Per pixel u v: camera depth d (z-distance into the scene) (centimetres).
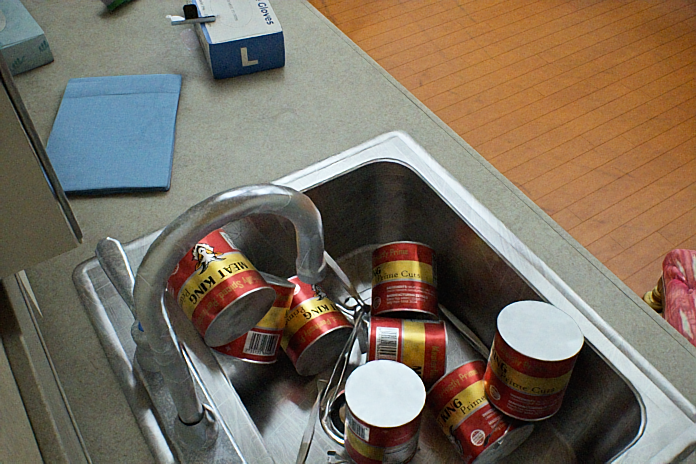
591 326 73.6
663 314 139.6
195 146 92.1
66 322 72.6
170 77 100.5
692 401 68.0
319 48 108.7
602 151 227.3
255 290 68.5
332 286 97.5
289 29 112.2
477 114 239.0
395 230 99.5
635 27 280.6
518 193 87.5
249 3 104.8
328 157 90.7
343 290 97.1
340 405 84.9
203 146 92.2
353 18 279.8
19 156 45.6
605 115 240.4
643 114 241.4
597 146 229.0
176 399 55.6
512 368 70.2
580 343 69.8
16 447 45.9
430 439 82.2
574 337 70.5
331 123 96.1
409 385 75.7
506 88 249.7
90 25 111.8
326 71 104.5
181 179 87.8
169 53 106.8
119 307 73.8
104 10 115.0
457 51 265.3
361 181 92.4
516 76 255.0
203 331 68.5
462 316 93.0
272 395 85.7
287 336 83.5
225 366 88.3
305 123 95.9
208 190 86.5
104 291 75.2
